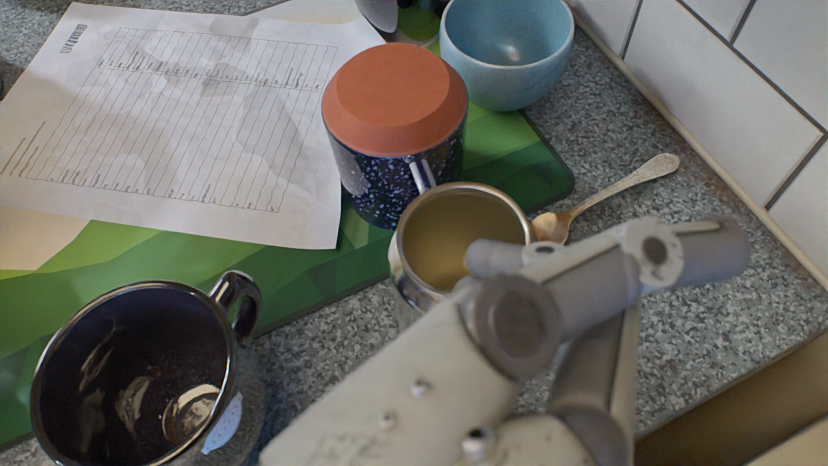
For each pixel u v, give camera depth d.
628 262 0.131
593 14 0.470
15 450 0.335
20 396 0.349
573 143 0.429
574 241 0.388
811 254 0.367
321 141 0.437
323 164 0.425
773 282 0.368
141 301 0.283
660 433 0.684
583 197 0.405
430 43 0.485
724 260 0.144
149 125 0.451
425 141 0.324
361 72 0.339
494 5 0.436
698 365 0.344
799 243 0.372
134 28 0.510
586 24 0.483
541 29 0.436
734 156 0.393
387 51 0.347
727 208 0.396
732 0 0.345
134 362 0.315
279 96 0.461
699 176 0.410
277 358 0.356
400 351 0.110
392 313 0.368
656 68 0.429
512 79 0.382
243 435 0.281
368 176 0.344
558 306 0.122
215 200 0.414
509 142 0.430
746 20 0.343
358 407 0.100
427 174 0.320
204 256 0.392
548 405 0.124
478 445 0.098
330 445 0.096
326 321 0.367
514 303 0.116
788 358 0.436
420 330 0.114
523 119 0.440
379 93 0.330
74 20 0.519
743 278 0.370
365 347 0.357
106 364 0.295
